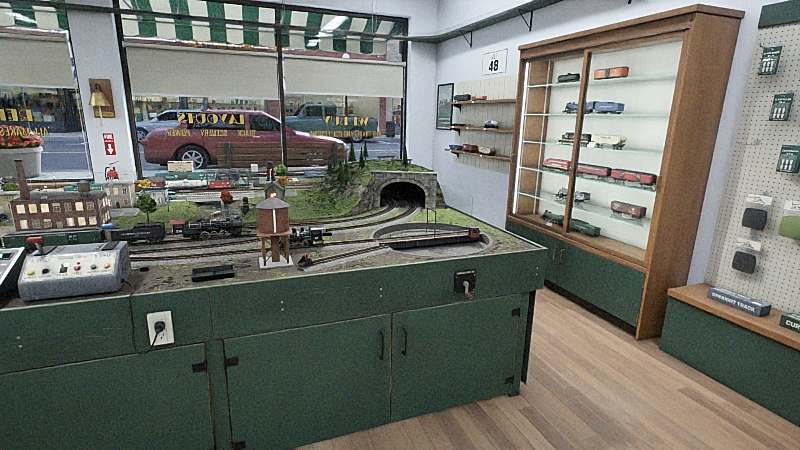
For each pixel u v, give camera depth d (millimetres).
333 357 1745
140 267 1650
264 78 5396
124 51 4850
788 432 2000
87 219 2159
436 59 6053
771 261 2346
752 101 2377
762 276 2391
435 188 2852
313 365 1720
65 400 1415
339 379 1780
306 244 1957
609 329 2935
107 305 1394
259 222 1704
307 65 5549
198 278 1561
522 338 2127
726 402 2201
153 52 4911
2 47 4431
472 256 1886
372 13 5560
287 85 5515
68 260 1432
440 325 1904
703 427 2017
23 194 2060
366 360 1806
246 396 1646
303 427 1773
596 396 2222
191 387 1559
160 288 1503
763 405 2169
